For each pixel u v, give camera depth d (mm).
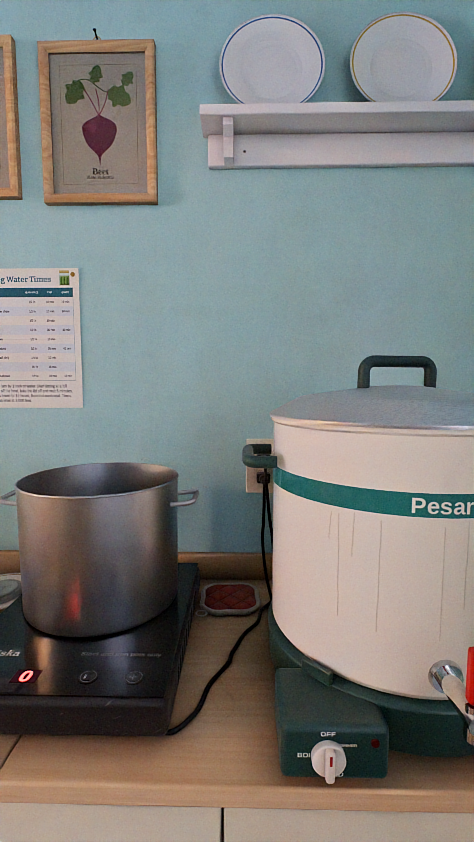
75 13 796
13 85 797
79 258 839
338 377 850
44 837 446
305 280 834
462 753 441
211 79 802
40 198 830
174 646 559
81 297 847
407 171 810
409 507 424
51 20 798
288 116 744
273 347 848
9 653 544
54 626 576
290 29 779
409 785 428
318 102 801
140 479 791
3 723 474
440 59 771
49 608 576
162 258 836
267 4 787
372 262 827
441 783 431
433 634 432
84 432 873
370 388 546
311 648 499
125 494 570
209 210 825
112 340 853
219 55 797
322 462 470
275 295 838
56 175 818
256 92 781
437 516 420
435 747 440
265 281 835
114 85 799
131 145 809
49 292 845
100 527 562
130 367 858
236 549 890
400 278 829
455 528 420
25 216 834
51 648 555
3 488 888
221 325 846
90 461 879
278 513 557
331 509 465
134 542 586
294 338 845
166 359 855
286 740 421
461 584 426
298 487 502
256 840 441
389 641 443
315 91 765
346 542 457
